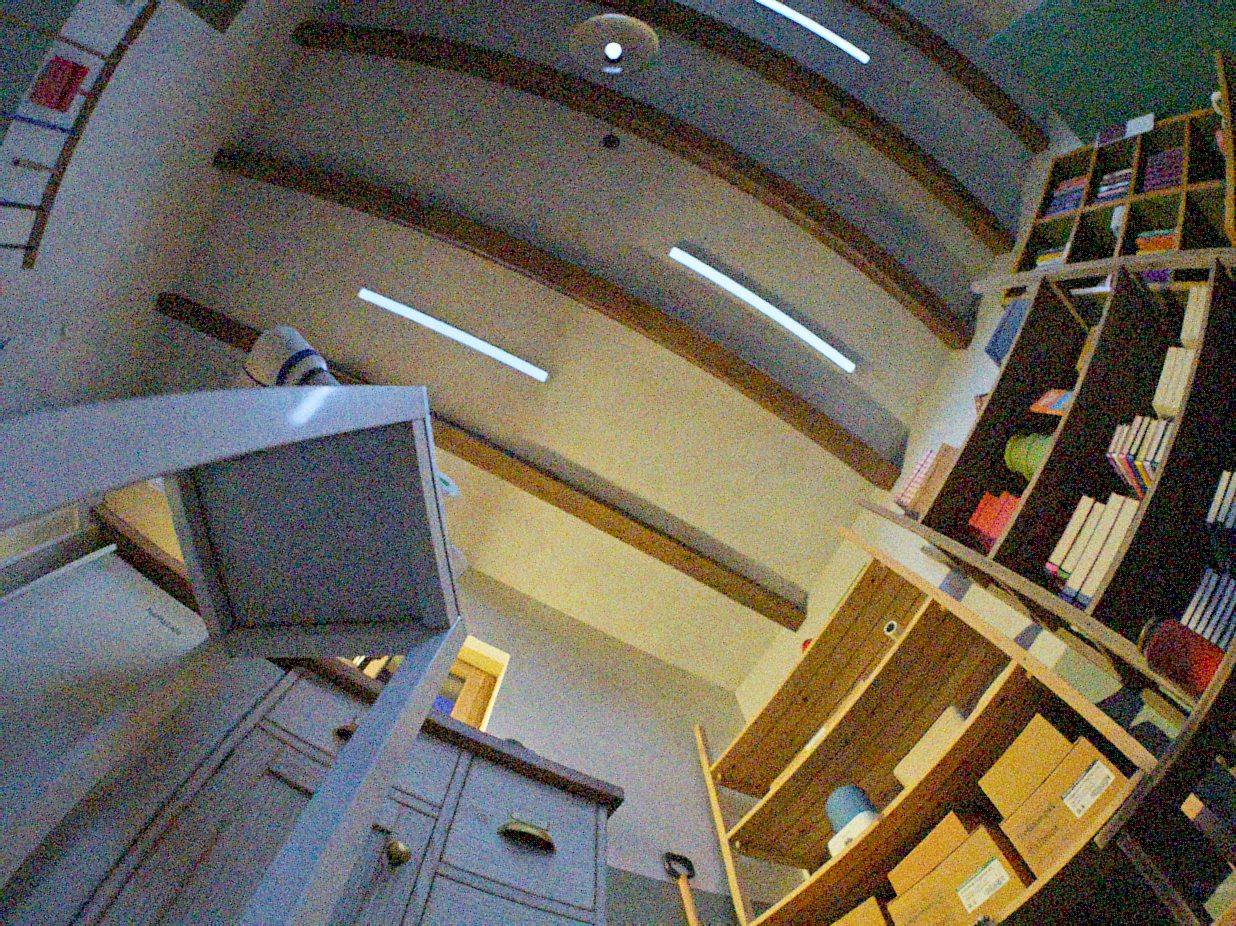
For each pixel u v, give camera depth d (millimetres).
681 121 1773
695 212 2077
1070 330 1171
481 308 2261
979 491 1404
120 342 1857
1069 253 1199
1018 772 830
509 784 777
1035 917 619
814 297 2214
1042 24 638
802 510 2621
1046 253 1366
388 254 2138
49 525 570
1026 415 1301
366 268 2160
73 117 656
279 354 912
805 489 2580
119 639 526
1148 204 751
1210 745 296
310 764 595
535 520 2653
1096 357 873
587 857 709
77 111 652
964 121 1698
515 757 809
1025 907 586
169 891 320
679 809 1770
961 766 992
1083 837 534
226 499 556
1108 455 846
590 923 596
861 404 2405
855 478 2551
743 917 1277
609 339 2322
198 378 2318
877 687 1367
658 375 2384
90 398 1812
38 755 305
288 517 565
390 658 1947
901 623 1713
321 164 1908
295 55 1569
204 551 563
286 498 557
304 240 2074
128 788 377
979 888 757
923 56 1541
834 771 1489
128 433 145
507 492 2600
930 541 1401
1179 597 723
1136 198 784
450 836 623
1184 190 535
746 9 1551
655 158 1971
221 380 2333
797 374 2363
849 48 1571
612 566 2743
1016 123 1564
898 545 2182
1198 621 494
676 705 2522
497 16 1596
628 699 2343
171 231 1762
